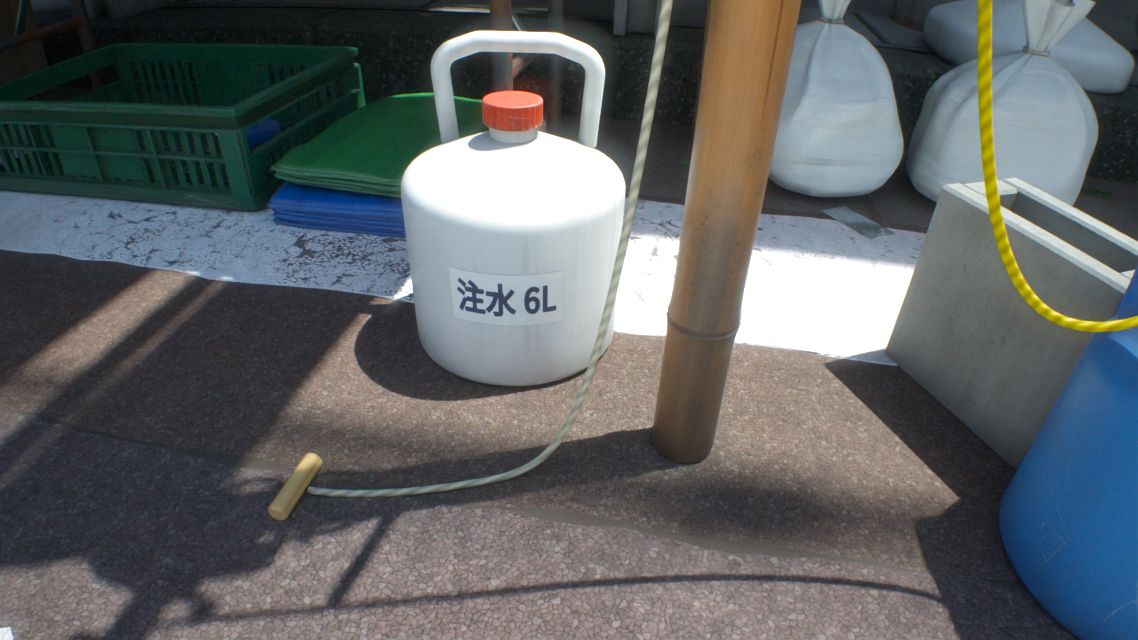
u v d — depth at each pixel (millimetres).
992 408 567
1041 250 497
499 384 619
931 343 623
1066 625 421
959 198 564
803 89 928
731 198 417
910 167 1035
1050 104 870
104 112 866
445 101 615
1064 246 489
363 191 852
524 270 549
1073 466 410
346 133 950
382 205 849
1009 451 556
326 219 863
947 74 1006
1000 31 1110
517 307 569
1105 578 390
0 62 1159
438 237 549
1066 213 546
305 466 516
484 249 538
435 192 547
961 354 591
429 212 544
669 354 506
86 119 877
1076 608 412
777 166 986
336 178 855
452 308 584
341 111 1107
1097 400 392
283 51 1128
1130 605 380
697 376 499
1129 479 367
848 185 969
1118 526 377
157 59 1174
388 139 935
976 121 908
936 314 612
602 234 571
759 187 419
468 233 533
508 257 541
